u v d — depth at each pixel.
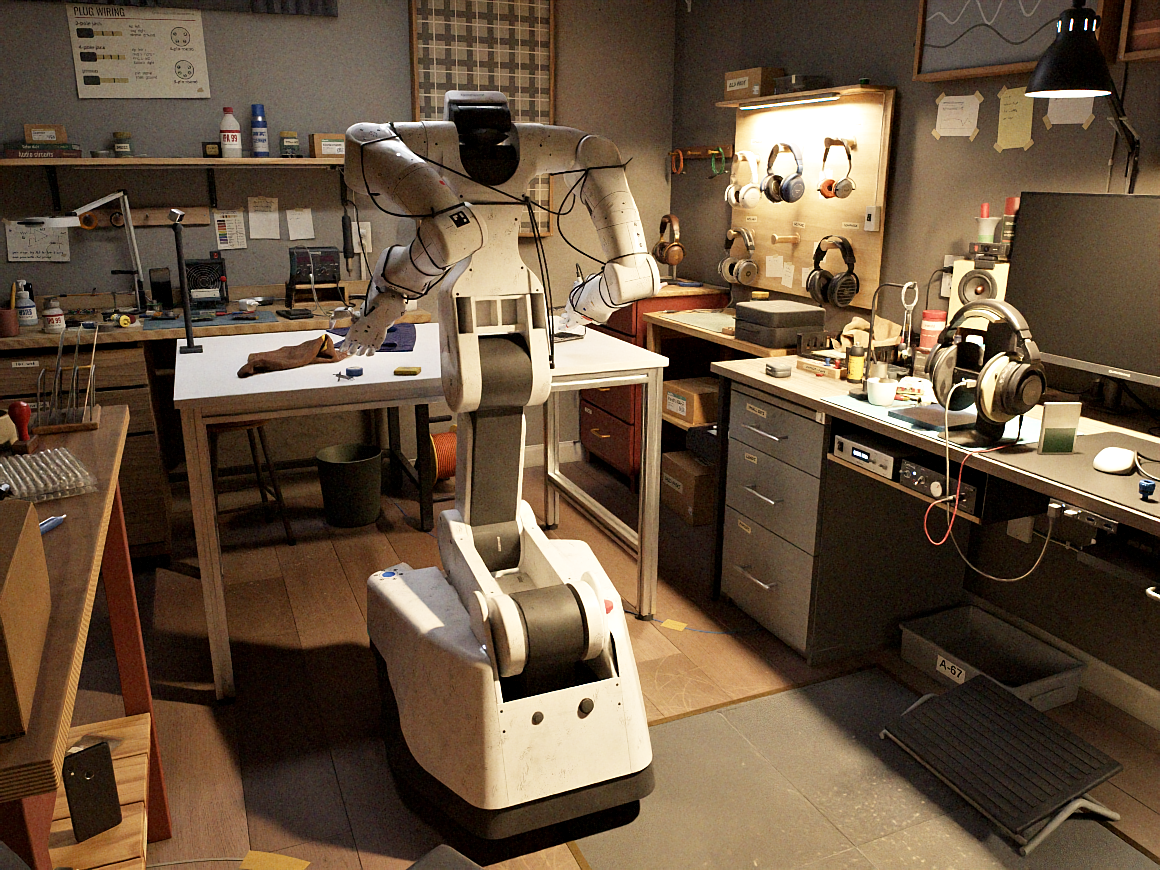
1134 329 1.776
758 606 2.548
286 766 1.969
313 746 2.040
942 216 2.551
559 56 3.607
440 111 3.420
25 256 3.054
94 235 3.124
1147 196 1.731
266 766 1.969
